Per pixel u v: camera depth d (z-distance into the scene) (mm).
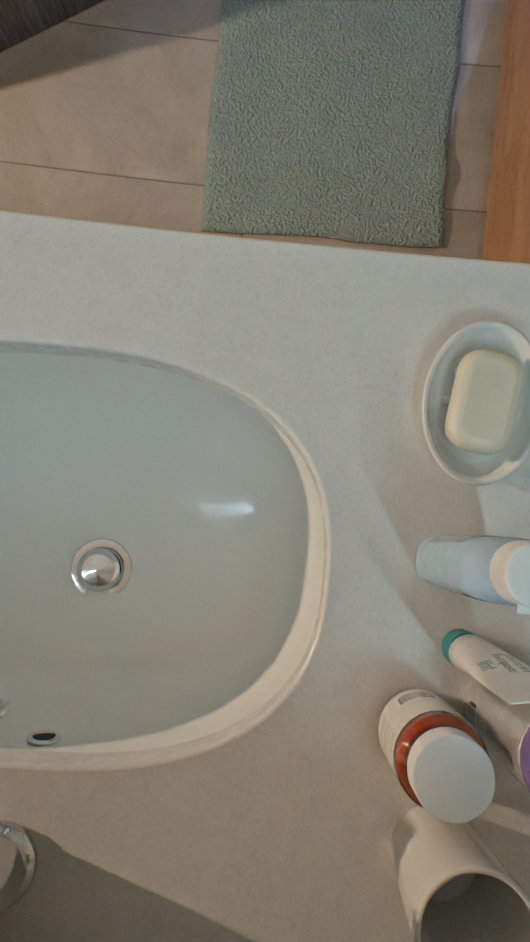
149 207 1438
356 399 530
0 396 655
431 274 540
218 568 689
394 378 532
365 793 503
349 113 1454
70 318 535
